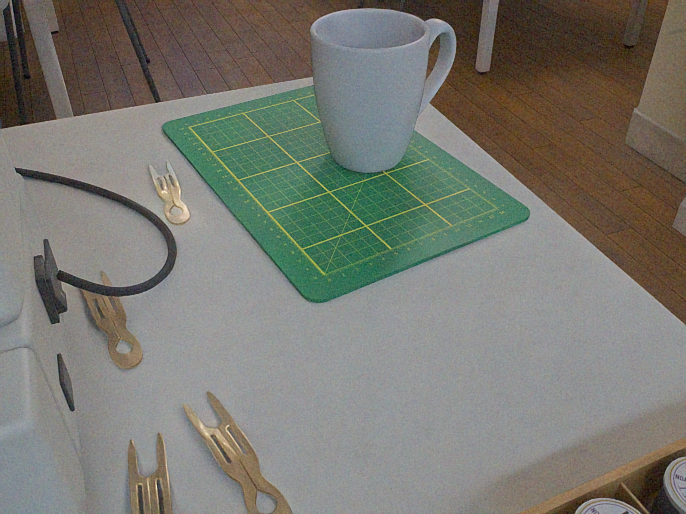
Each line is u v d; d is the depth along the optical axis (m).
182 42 2.744
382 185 0.501
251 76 2.478
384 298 0.406
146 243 0.450
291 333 0.383
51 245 0.448
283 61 2.588
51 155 0.542
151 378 0.357
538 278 0.421
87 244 0.449
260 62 2.581
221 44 2.727
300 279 0.416
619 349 0.373
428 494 0.303
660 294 1.527
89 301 0.397
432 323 0.389
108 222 0.469
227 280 0.420
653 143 1.969
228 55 2.636
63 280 0.368
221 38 2.779
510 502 0.300
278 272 0.426
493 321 0.391
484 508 0.297
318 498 0.301
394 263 0.428
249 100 0.621
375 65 0.446
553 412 0.339
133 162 0.533
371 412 0.339
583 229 1.724
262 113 0.594
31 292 0.284
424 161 0.528
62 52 2.661
